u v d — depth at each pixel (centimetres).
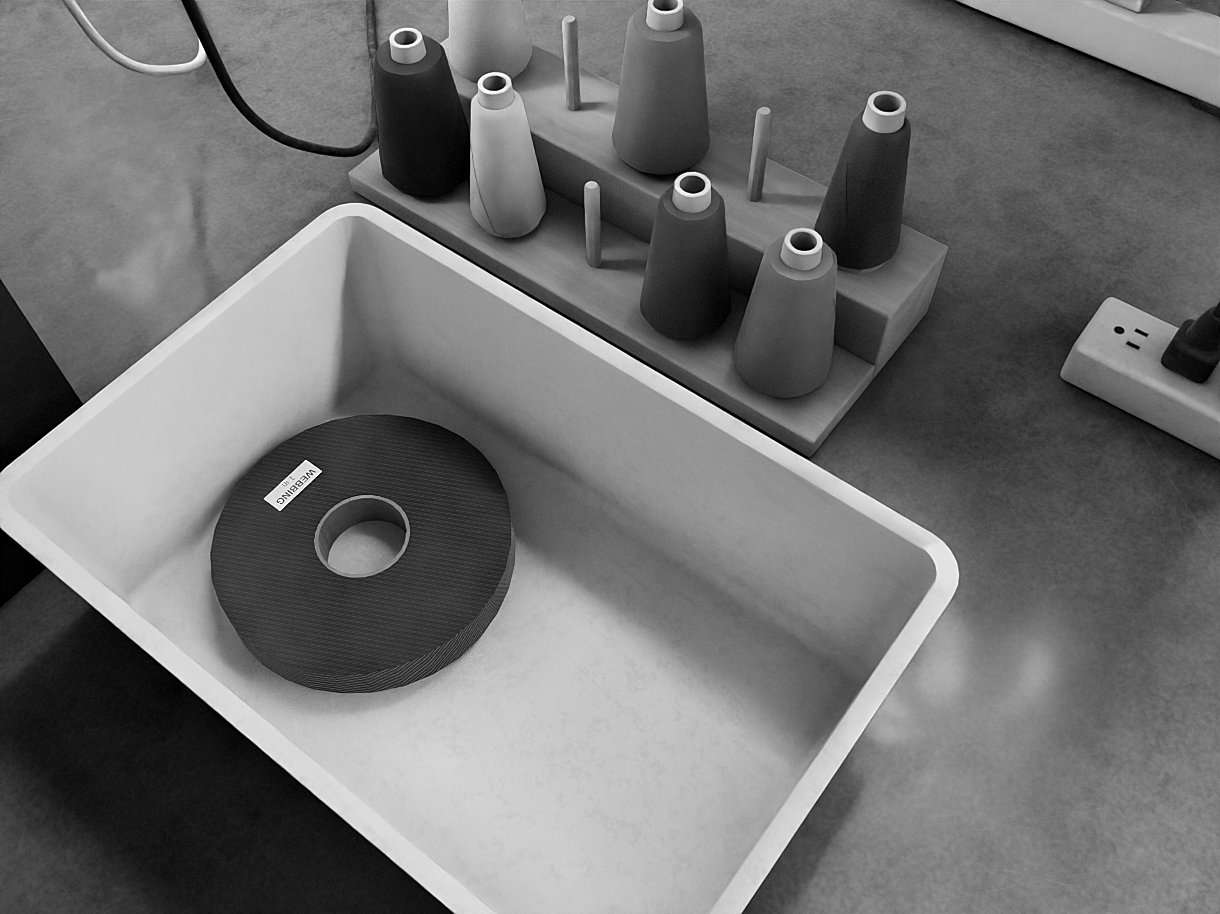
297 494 67.2
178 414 62.7
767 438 56.8
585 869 57.8
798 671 63.5
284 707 62.7
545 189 82.6
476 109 72.5
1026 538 68.4
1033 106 89.5
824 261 64.8
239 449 68.0
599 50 93.9
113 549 63.5
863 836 58.9
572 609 65.8
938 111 89.3
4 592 66.4
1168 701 62.7
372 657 61.5
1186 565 67.3
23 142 88.6
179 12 97.4
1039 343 76.5
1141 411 72.2
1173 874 57.7
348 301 69.6
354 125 89.3
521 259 78.8
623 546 68.0
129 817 59.9
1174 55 87.2
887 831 59.1
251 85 92.0
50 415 62.4
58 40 95.5
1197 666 63.8
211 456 66.3
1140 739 61.6
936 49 93.4
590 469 68.0
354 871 58.3
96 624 66.0
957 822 59.3
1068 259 80.6
